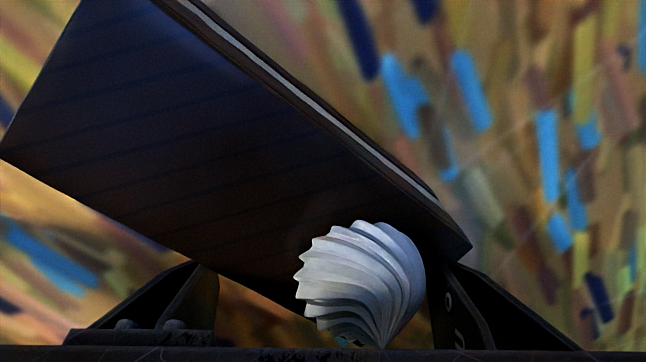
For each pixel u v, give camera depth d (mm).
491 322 117
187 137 103
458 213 177
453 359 60
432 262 129
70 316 174
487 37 143
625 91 160
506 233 185
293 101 108
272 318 190
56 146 99
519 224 184
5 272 161
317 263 112
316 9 132
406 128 155
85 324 177
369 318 107
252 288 128
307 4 131
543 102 158
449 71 147
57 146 99
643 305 221
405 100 150
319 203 117
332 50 139
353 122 151
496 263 193
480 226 181
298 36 135
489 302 115
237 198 112
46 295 168
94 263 164
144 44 92
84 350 62
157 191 108
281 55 137
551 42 147
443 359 60
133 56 92
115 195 107
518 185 174
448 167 165
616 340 232
